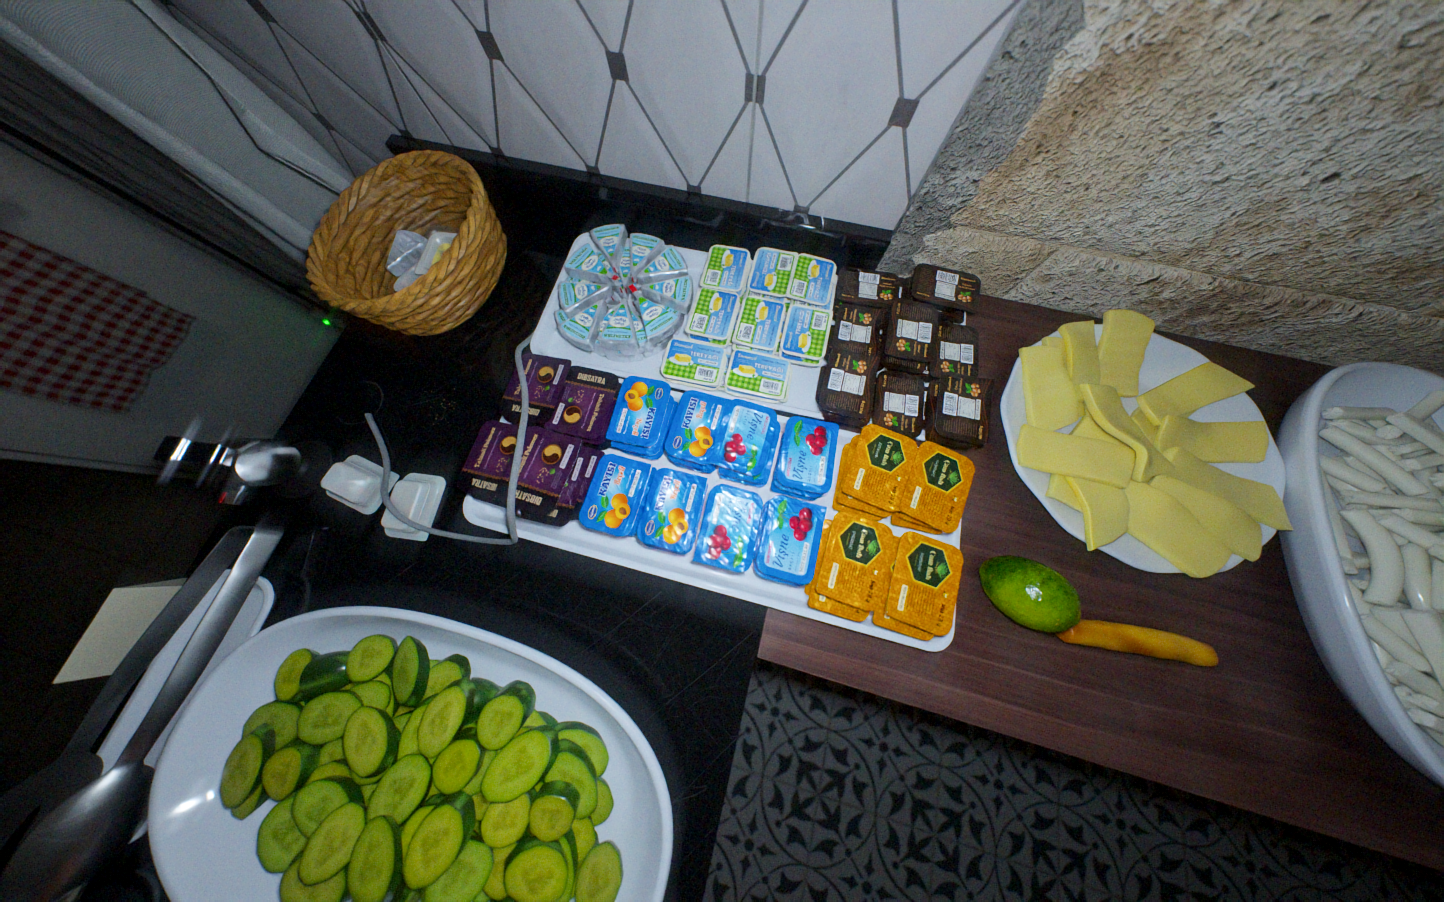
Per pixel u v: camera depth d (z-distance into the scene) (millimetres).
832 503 310
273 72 343
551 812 214
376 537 313
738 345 328
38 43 247
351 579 303
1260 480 294
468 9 254
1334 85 192
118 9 297
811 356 310
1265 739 260
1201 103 211
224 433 946
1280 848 869
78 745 242
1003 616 286
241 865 230
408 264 364
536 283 387
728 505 263
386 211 363
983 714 268
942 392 282
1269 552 297
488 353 363
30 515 1158
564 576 301
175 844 223
